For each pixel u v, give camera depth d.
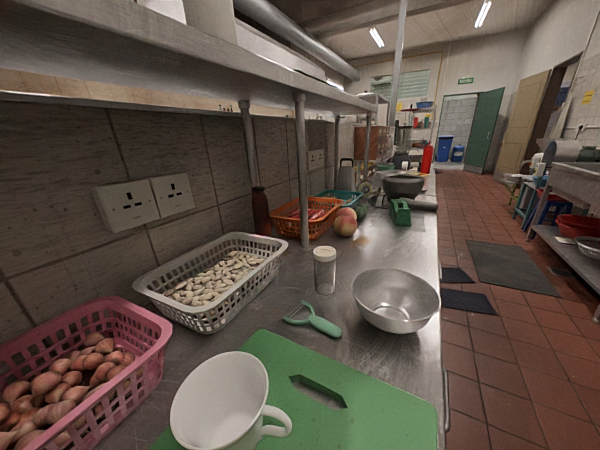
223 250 0.642
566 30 3.708
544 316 1.527
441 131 9.539
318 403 0.295
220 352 0.390
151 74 0.355
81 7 0.193
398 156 2.318
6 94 0.308
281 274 0.604
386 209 1.077
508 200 3.970
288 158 0.957
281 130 0.884
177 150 0.531
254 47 2.616
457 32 5.588
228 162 0.673
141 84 0.413
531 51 5.083
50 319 0.382
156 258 0.527
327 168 1.349
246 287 0.465
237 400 0.277
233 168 0.693
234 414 0.277
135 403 0.307
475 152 6.461
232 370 0.268
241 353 0.265
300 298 0.512
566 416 0.998
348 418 0.278
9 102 0.313
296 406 0.293
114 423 0.287
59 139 0.361
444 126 9.432
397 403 0.292
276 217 0.778
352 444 0.255
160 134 0.493
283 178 0.946
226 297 0.396
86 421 0.271
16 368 0.323
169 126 0.507
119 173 0.438
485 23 5.172
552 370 1.189
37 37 0.220
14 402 0.286
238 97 0.585
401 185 1.088
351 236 0.810
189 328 0.443
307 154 1.038
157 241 0.521
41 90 1.892
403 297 0.469
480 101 6.245
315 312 0.469
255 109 4.157
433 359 0.363
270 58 2.883
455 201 4.042
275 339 0.391
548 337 1.374
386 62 6.996
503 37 5.711
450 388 1.126
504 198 4.093
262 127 0.783
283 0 3.971
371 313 0.378
